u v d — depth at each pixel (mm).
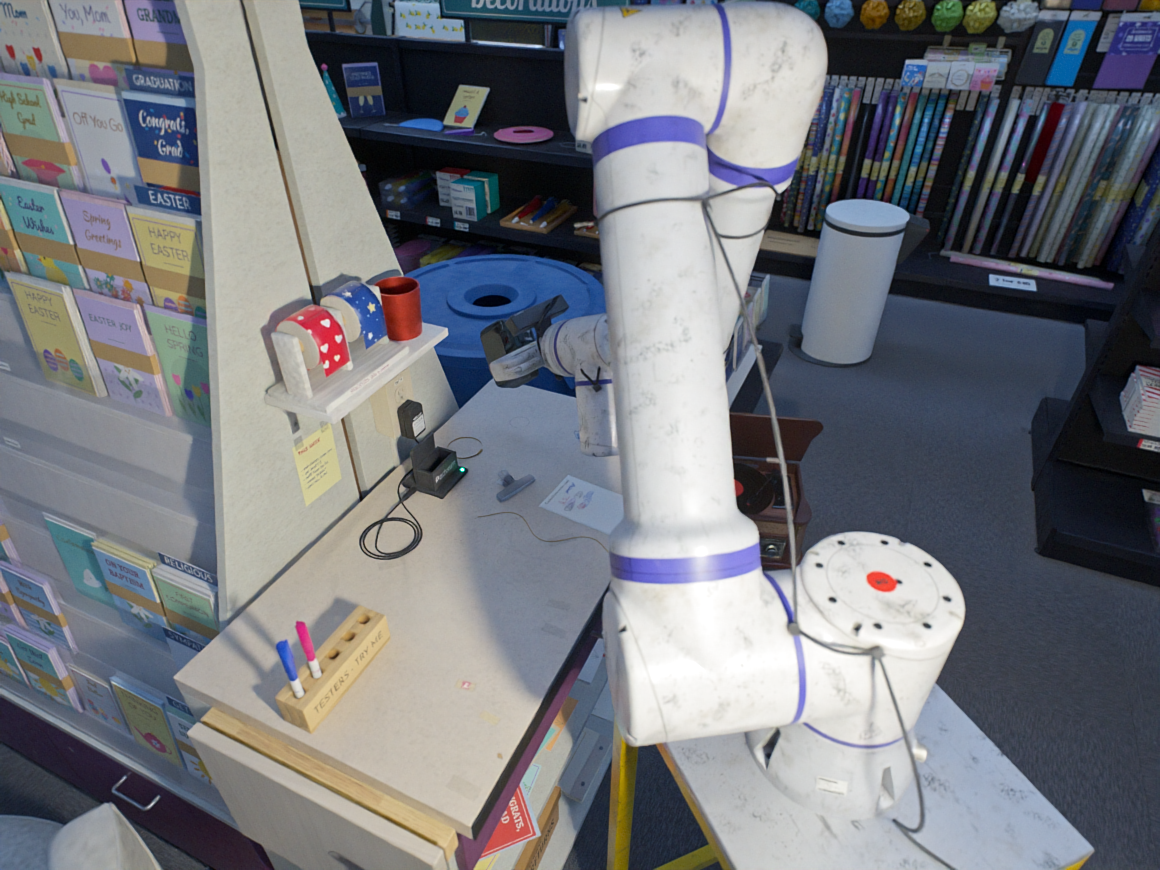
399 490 1355
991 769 882
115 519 1278
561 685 1050
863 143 4178
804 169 4230
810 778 825
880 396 3284
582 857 1708
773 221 4628
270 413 1106
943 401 3247
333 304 1083
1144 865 1698
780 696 707
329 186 1099
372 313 1102
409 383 1343
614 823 1263
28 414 1302
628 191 709
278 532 1189
